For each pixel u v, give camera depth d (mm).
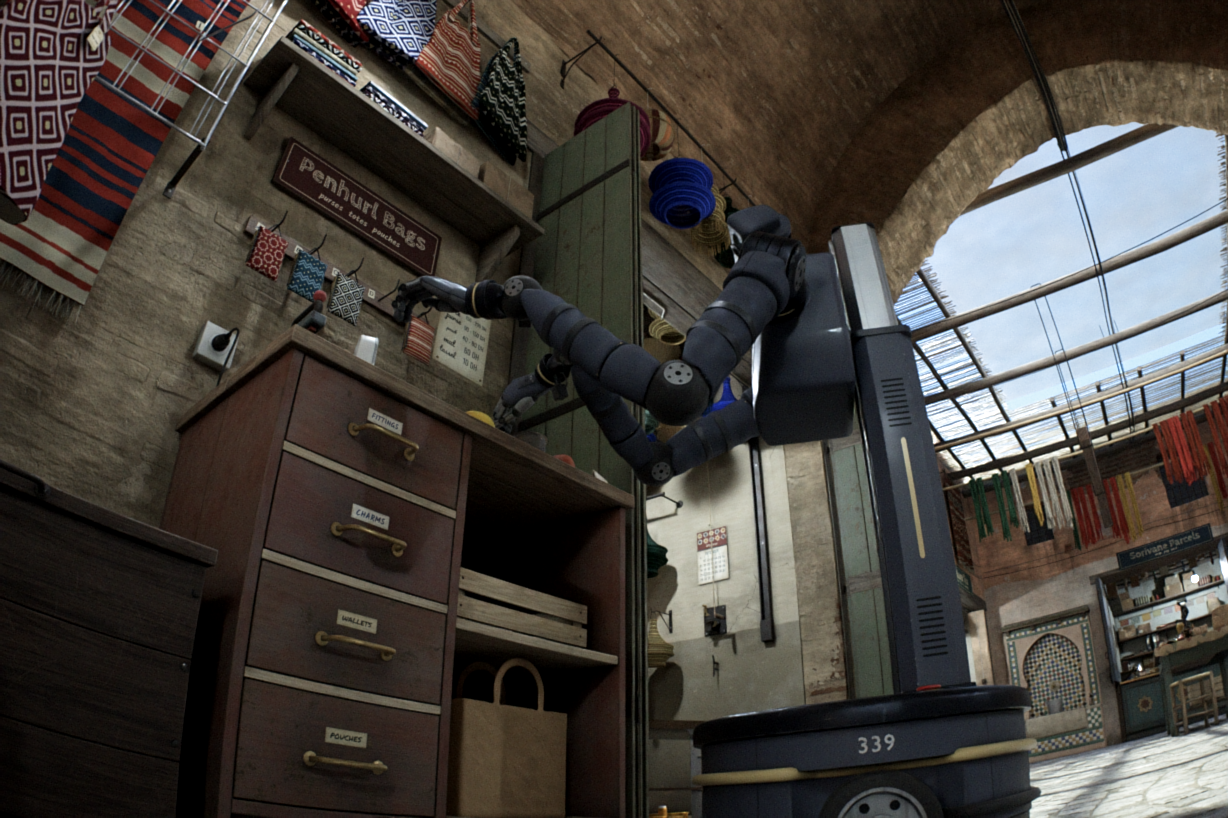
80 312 1256
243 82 1745
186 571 837
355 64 1864
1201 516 8378
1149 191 5539
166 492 1314
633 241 2249
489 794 1176
